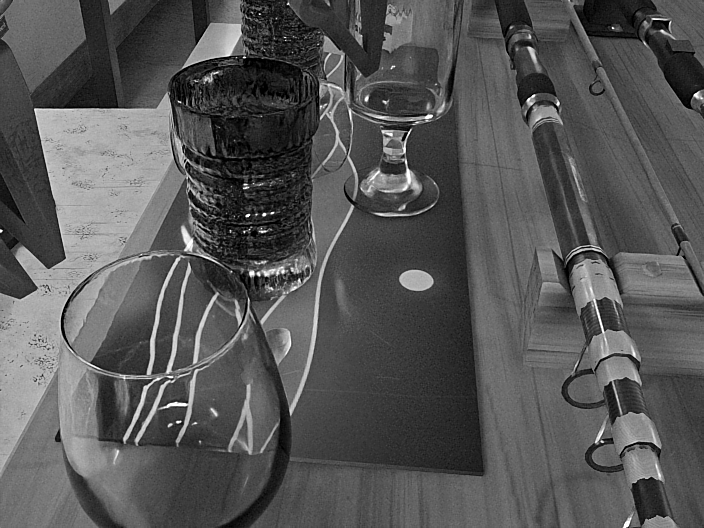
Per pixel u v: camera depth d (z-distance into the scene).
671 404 0.384
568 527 0.324
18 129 0.260
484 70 0.731
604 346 0.327
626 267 0.381
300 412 0.369
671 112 0.665
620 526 0.326
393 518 0.326
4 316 0.622
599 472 0.348
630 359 0.325
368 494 0.335
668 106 0.675
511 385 0.392
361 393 0.381
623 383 0.312
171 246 0.479
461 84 0.703
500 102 0.673
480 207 0.531
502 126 0.634
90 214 0.748
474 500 0.334
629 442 0.290
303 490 0.336
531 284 0.397
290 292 0.444
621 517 0.329
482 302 0.446
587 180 0.565
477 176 0.565
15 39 2.332
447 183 0.550
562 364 0.401
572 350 0.394
